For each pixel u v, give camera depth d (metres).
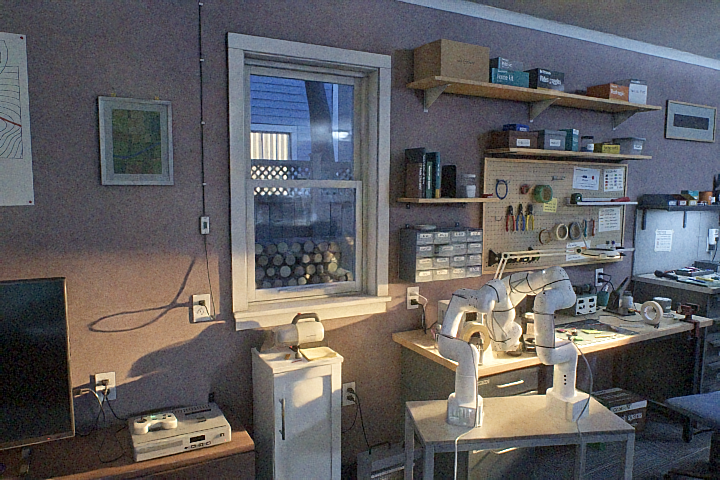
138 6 1.968
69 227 1.931
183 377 2.185
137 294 2.067
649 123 3.506
